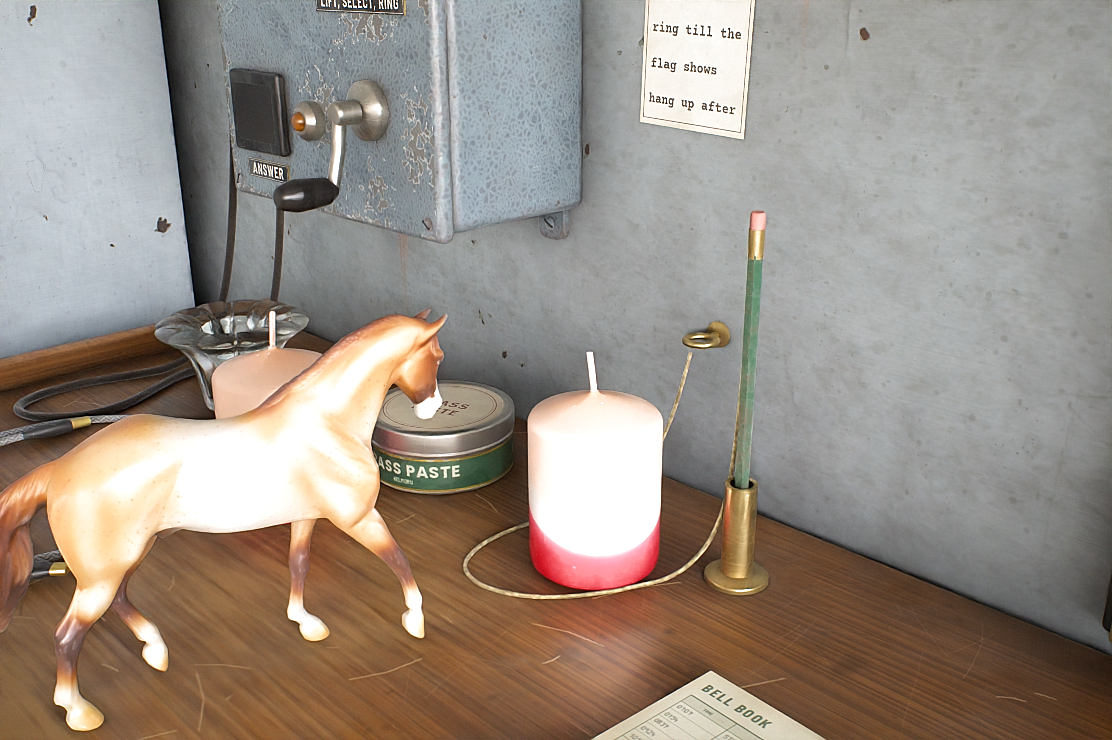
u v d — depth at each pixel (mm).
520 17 625
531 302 761
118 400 826
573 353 743
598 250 703
